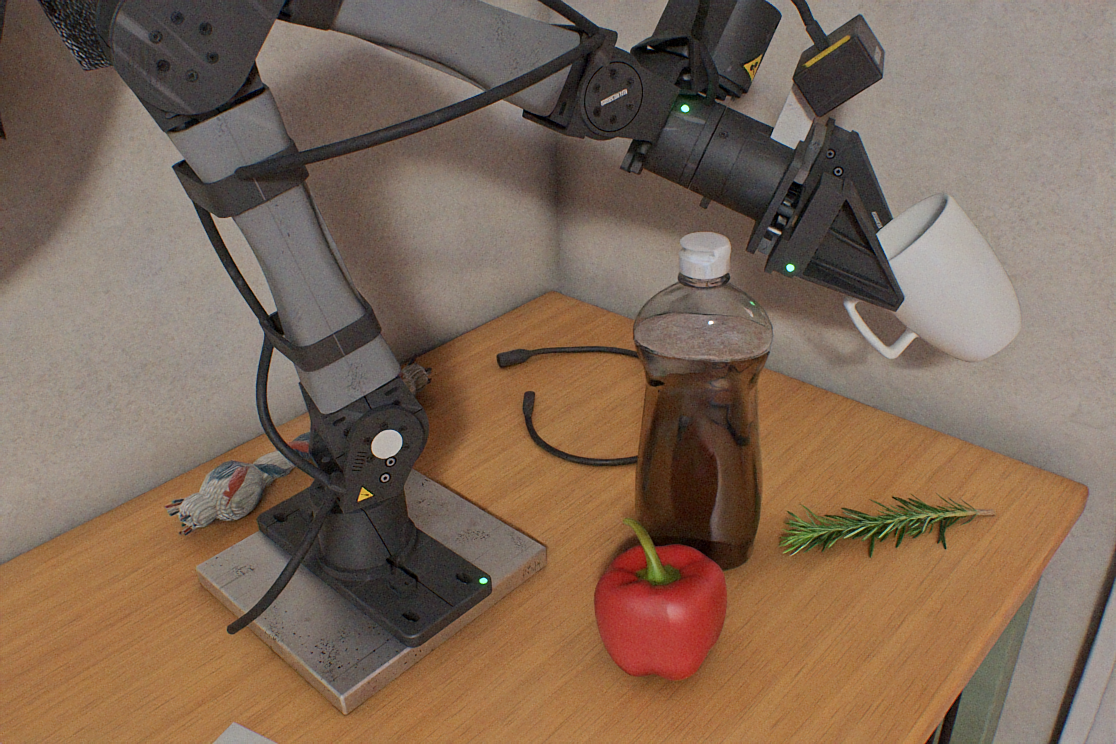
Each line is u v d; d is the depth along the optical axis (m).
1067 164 0.677
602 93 0.573
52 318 0.695
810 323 0.892
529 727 0.564
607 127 0.585
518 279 1.061
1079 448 0.755
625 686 0.588
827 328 0.881
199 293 0.778
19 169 0.646
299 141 0.801
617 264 1.041
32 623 0.659
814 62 0.574
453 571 0.647
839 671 0.590
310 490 0.644
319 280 0.536
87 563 0.713
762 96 0.831
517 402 0.886
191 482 0.799
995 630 0.620
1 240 0.652
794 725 0.556
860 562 0.675
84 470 0.752
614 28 0.914
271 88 0.766
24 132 0.640
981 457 0.777
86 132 0.671
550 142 1.028
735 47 0.614
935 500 0.731
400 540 0.652
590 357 0.955
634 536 0.712
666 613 0.553
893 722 0.554
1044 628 0.844
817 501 0.738
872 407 0.852
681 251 0.583
